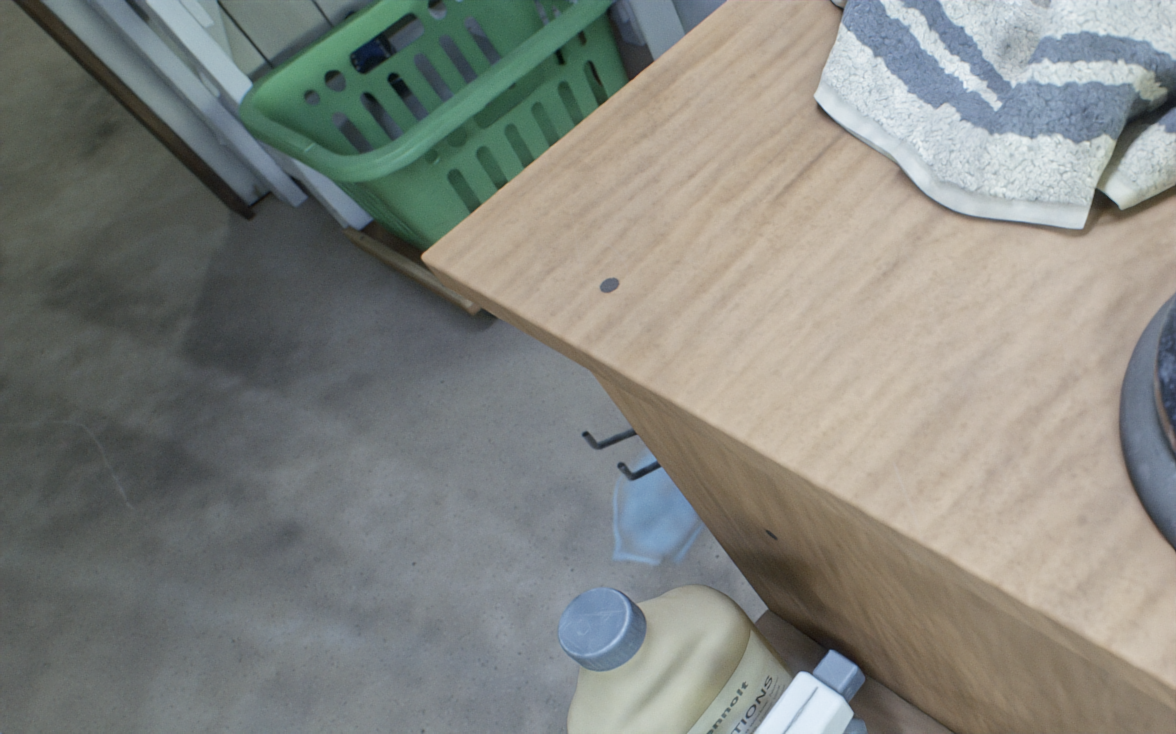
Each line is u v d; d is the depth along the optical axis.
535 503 1.374
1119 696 0.338
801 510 0.404
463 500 1.397
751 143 0.385
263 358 1.637
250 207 1.888
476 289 0.362
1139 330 0.302
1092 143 0.309
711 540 1.294
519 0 1.649
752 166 0.377
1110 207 0.334
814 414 0.303
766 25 0.431
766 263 0.345
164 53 1.586
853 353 0.314
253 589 1.364
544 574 1.304
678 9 1.245
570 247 0.366
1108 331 0.304
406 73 1.581
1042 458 0.281
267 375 1.612
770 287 0.337
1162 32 0.313
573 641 0.400
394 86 1.741
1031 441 0.285
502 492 1.395
